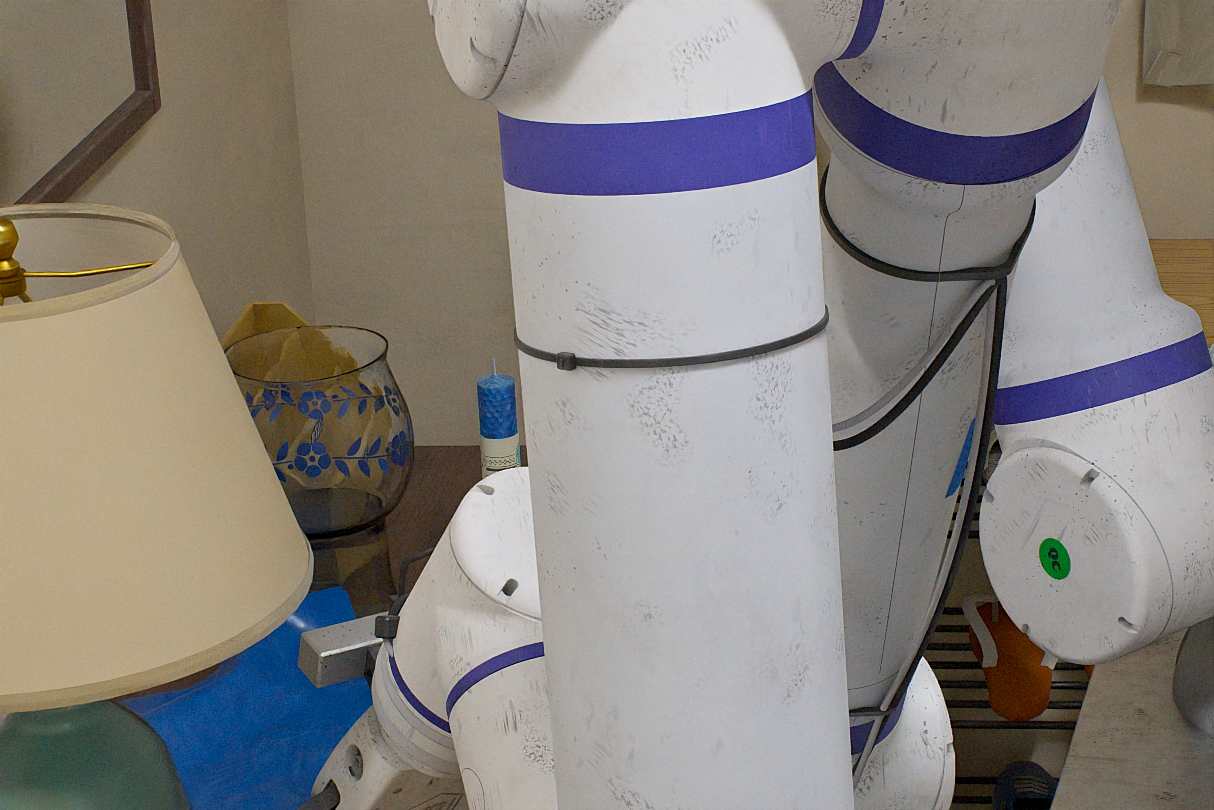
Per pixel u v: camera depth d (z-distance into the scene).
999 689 2.821
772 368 1.051
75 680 1.484
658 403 1.042
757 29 1.021
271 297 2.861
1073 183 1.965
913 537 1.316
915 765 1.472
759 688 1.075
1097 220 1.969
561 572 1.084
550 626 1.102
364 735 1.625
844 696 1.117
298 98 2.961
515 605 1.476
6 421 1.470
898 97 1.104
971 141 1.109
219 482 1.539
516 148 1.049
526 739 1.447
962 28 1.059
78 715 1.622
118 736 1.634
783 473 1.062
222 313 2.678
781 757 1.085
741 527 1.058
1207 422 1.976
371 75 2.943
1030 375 1.971
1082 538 1.961
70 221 1.641
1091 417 1.956
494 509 1.502
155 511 1.503
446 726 1.560
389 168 2.976
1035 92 1.095
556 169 1.033
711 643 1.066
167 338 1.520
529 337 1.070
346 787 1.644
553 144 1.031
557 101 1.025
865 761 1.427
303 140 2.977
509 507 1.506
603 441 1.053
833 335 1.233
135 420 1.498
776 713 1.080
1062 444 1.963
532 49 1.009
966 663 2.911
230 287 2.707
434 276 3.012
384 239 3.004
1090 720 2.192
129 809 1.621
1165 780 2.098
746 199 1.031
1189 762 2.122
